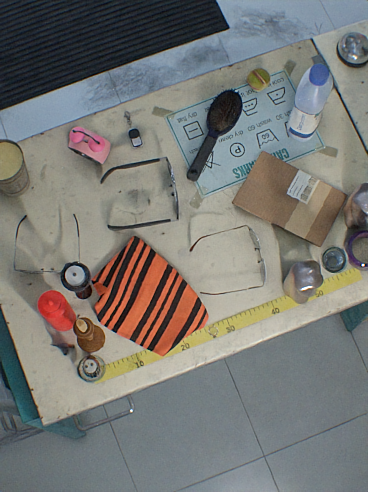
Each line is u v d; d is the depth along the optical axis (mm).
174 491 2556
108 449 2589
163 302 1791
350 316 2584
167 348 1757
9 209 1850
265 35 2965
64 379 1754
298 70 1942
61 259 1822
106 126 1902
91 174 1872
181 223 1844
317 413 2622
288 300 1800
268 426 2611
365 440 2599
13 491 2550
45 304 1624
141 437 2600
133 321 1776
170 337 1769
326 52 1956
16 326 1783
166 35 2957
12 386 1780
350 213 1789
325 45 1960
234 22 2978
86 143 1799
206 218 1847
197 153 1869
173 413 2620
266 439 2600
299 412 2623
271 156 1879
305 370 2658
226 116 1881
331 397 2635
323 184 1865
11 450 2584
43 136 1896
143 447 2592
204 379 2649
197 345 1775
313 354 2671
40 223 1842
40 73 2916
